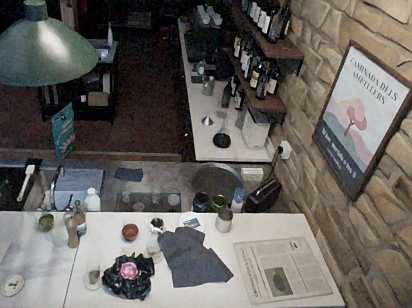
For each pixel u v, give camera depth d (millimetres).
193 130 2493
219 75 3221
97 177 2120
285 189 2085
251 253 1555
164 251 1520
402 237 1120
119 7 6656
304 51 1921
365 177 1296
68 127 3195
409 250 1086
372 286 1264
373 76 1292
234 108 2829
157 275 1423
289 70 2118
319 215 1661
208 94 2956
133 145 3603
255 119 2289
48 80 802
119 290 1332
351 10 1489
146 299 1332
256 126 2261
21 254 1440
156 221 1607
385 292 1190
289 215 1783
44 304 1277
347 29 1509
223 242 1597
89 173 2098
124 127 3868
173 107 4354
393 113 1175
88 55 899
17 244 1478
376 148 1252
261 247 1589
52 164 2099
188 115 3026
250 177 2121
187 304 1332
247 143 2379
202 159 2250
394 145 1175
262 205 1866
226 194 2024
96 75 3992
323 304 1388
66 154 3288
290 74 2098
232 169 2201
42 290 1320
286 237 1659
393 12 1223
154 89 4715
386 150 1217
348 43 1458
